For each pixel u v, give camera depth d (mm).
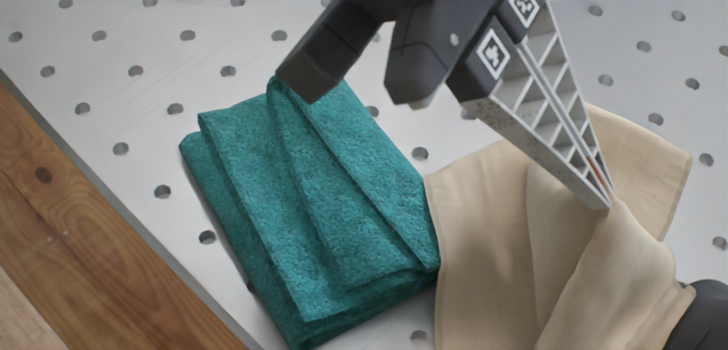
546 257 630
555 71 559
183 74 791
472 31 501
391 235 687
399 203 704
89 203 1626
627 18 832
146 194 732
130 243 1589
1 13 824
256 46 807
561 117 557
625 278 624
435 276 693
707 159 766
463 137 764
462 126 769
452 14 492
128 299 1537
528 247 713
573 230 605
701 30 829
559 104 551
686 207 735
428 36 480
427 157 762
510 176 737
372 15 546
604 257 596
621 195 737
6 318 516
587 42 817
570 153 554
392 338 677
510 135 539
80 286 1546
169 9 827
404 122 770
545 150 543
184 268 702
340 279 667
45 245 1583
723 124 777
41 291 1539
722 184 747
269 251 674
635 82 796
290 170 712
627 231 598
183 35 819
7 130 1700
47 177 1651
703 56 813
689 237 721
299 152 719
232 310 685
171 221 721
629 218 597
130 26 817
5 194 1632
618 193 738
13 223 1603
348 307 660
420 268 677
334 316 658
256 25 818
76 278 1554
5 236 1589
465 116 788
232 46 806
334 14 535
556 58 564
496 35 518
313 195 702
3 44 806
